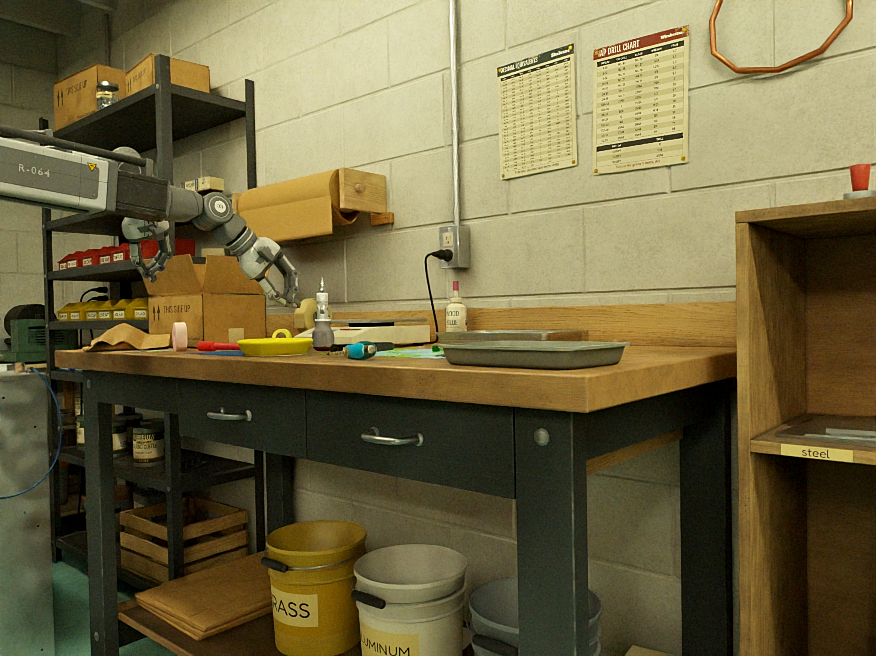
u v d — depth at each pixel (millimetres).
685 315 1402
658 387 955
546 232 1636
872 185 1203
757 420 1047
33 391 1958
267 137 2344
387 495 2012
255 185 2385
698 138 1396
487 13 1730
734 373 1201
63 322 2670
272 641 1646
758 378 1051
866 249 1203
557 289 1621
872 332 1201
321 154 2163
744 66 1335
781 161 1297
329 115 2133
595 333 1535
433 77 1852
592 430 968
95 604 1828
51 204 1138
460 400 927
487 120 1739
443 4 1822
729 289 1369
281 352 1333
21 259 3351
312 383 1131
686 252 1419
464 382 922
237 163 2465
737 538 1369
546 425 898
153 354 1511
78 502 3185
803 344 1260
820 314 1253
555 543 894
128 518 2395
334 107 2122
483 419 965
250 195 2129
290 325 2254
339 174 1866
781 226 1072
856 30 1212
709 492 1331
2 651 1896
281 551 1554
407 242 1932
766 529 1082
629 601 1524
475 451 976
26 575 1943
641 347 1407
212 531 2318
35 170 1091
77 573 2666
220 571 2016
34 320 2949
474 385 911
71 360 1763
